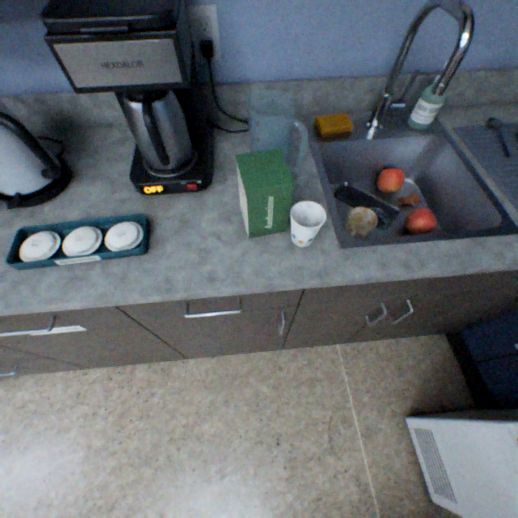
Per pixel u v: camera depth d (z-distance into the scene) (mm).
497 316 1075
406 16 673
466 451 849
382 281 589
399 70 673
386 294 716
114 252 558
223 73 746
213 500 1069
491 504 771
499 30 719
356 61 752
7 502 1069
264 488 1088
